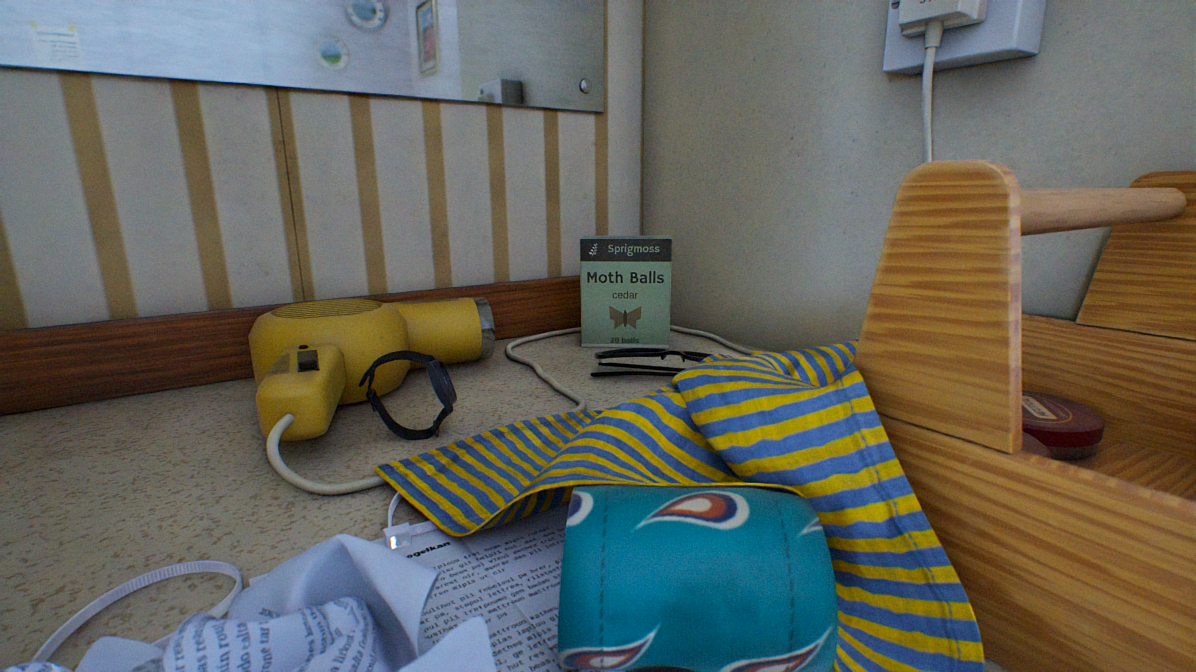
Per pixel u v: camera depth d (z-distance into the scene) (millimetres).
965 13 369
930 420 209
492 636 217
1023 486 189
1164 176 330
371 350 443
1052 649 189
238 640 151
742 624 176
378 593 174
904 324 212
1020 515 191
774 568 179
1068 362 378
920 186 200
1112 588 174
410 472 330
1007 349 186
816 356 302
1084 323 369
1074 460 338
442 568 256
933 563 194
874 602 218
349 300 510
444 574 252
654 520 191
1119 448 354
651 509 195
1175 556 161
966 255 192
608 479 229
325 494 316
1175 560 161
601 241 589
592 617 180
